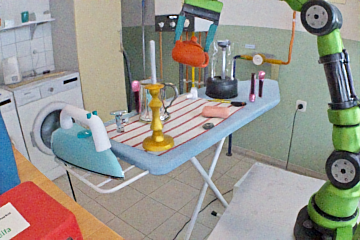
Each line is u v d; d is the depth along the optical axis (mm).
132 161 659
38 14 1916
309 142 2105
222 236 649
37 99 1742
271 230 668
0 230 303
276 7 1788
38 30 1998
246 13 1946
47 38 2112
